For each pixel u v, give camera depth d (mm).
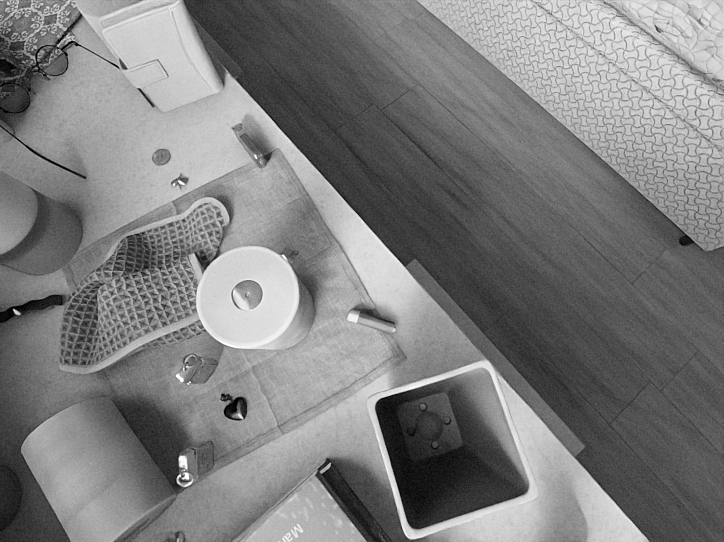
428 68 1342
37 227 322
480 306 1099
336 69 1348
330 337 340
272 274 244
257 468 312
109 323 312
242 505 305
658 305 1089
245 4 1448
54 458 255
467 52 1359
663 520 934
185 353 339
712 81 810
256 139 401
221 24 1421
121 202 384
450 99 1302
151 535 300
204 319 238
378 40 1382
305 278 356
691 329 1067
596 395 1024
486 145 1249
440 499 252
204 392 329
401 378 330
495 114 1282
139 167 395
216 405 326
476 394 281
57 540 299
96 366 316
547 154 1235
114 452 269
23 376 337
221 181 386
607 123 1082
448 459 301
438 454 306
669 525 931
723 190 935
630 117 1015
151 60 353
